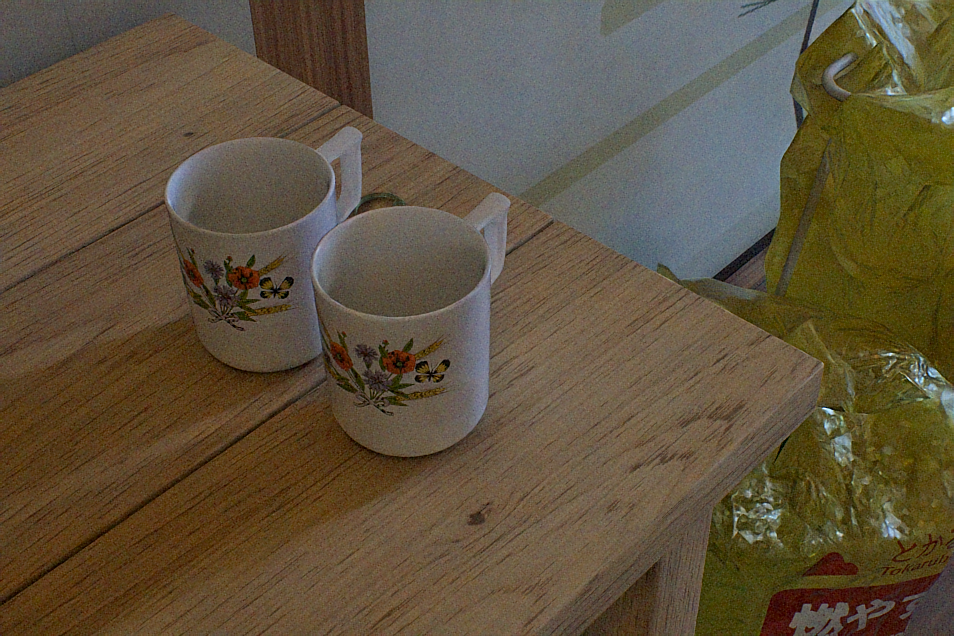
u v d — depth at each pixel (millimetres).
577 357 657
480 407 606
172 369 655
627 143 1525
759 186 1828
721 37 1573
